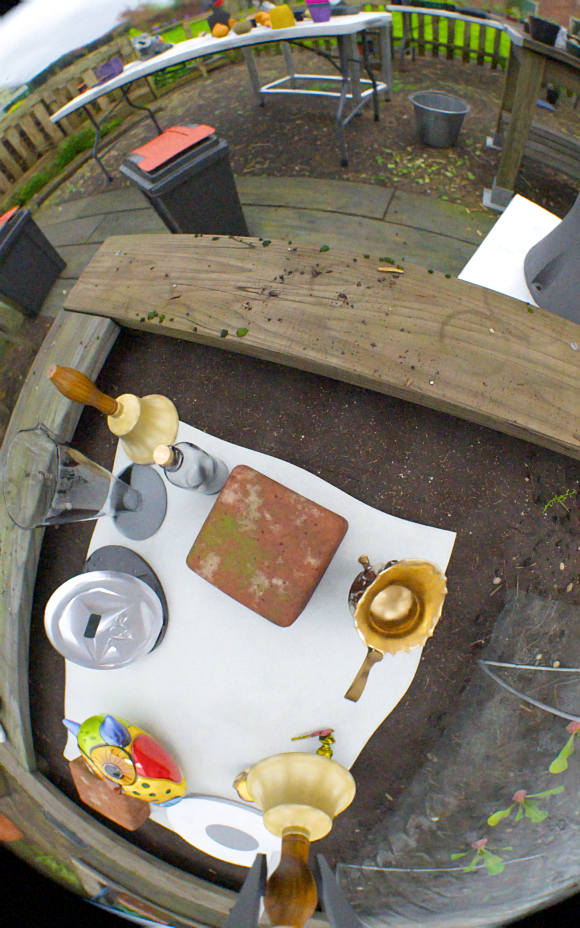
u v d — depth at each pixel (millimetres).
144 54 749
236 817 205
